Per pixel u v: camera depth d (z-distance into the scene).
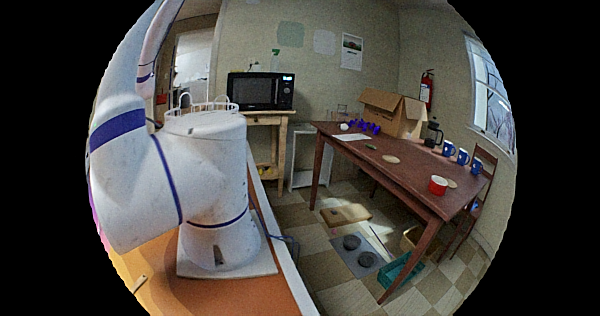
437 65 1.621
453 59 1.347
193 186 0.255
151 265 0.291
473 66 1.107
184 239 0.344
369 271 1.135
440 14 1.142
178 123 0.283
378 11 1.804
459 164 0.973
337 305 0.891
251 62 1.668
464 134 1.465
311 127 1.939
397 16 1.900
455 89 1.469
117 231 0.132
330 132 1.257
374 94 1.416
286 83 1.436
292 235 1.453
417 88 2.022
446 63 1.477
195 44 5.347
